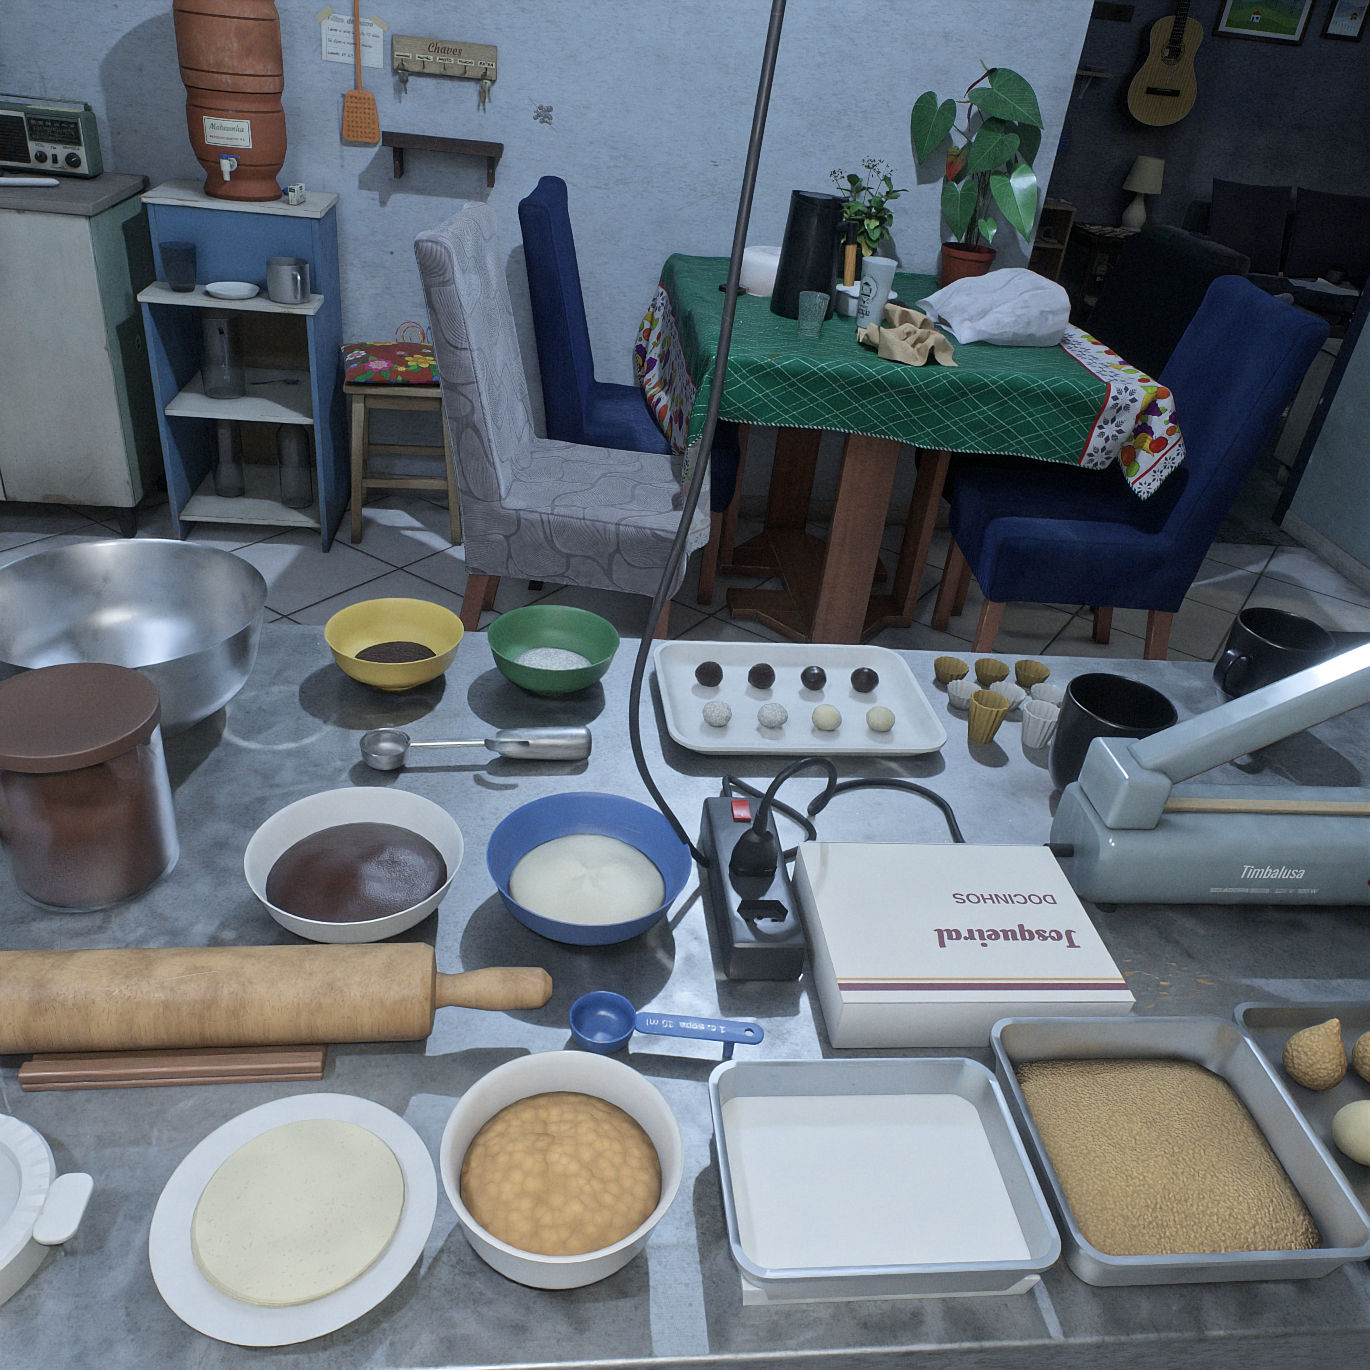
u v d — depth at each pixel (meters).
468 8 2.837
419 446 3.347
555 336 2.663
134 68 2.835
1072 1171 0.625
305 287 2.783
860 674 1.066
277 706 0.962
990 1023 0.710
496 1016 0.702
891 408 2.410
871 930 0.742
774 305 2.690
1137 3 5.715
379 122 2.951
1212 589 3.529
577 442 2.805
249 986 0.629
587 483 2.509
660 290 3.132
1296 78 5.975
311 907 0.728
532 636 1.072
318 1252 0.543
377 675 0.964
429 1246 0.572
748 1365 0.544
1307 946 0.837
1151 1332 0.573
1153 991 0.780
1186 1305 0.587
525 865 0.793
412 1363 0.524
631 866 0.797
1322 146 6.171
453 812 0.867
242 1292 0.523
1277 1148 0.659
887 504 2.673
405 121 2.956
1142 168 5.952
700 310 2.623
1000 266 3.306
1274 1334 0.581
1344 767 1.058
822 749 0.960
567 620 1.075
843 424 2.419
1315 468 3.894
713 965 0.758
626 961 0.753
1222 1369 0.593
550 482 2.495
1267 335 2.408
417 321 3.225
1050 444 2.489
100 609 0.974
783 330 2.570
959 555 2.977
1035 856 0.827
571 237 2.932
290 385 3.125
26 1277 0.536
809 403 2.390
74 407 2.822
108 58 2.818
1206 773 1.024
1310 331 2.302
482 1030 0.692
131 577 0.978
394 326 3.226
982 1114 0.650
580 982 0.733
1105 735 0.891
